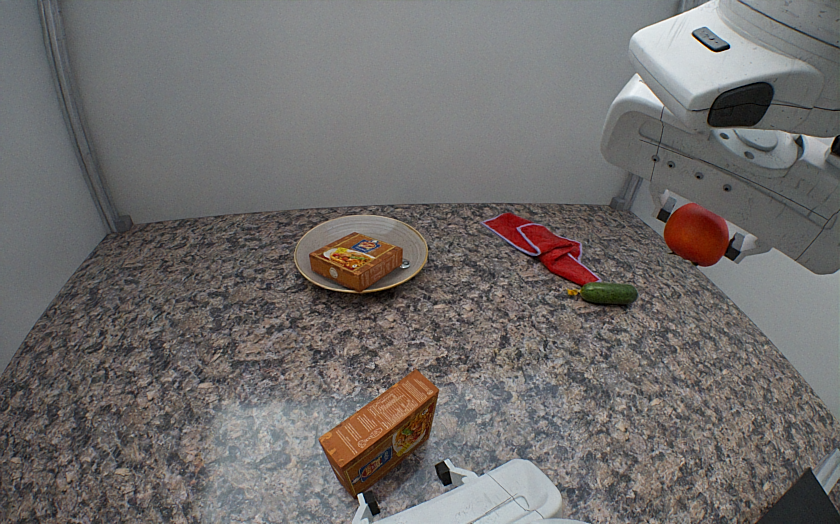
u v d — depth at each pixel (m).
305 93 0.692
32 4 0.311
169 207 0.772
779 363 0.524
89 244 0.642
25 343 0.400
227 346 0.495
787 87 0.079
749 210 0.160
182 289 0.587
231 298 0.584
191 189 0.760
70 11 0.391
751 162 0.130
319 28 0.606
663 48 0.111
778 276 0.563
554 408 0.458
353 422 0.295
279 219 0.827
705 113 0.102
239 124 0.696
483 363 0.520
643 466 0.377
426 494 0.352
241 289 0.607
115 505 0.262
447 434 0.419
